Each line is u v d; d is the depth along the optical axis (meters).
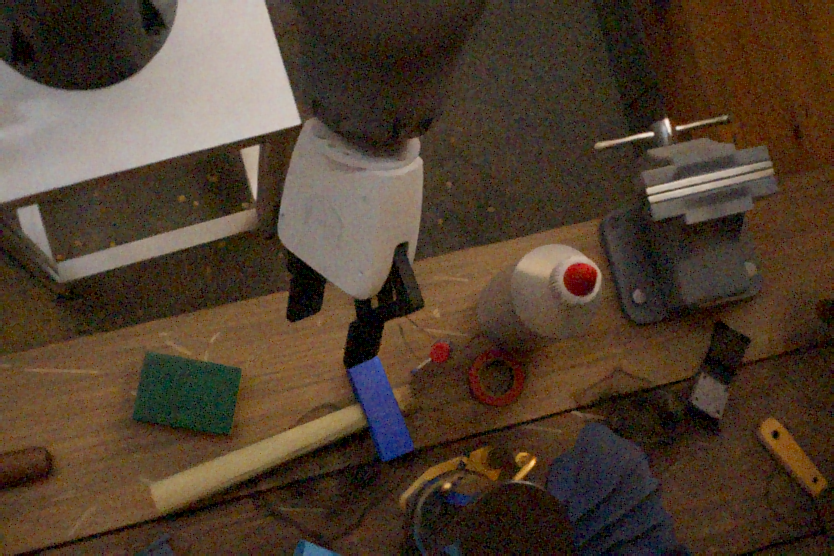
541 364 1.225
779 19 1.620
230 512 1.152
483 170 2.190
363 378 1.155
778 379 1.265
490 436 1.205
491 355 1.198
